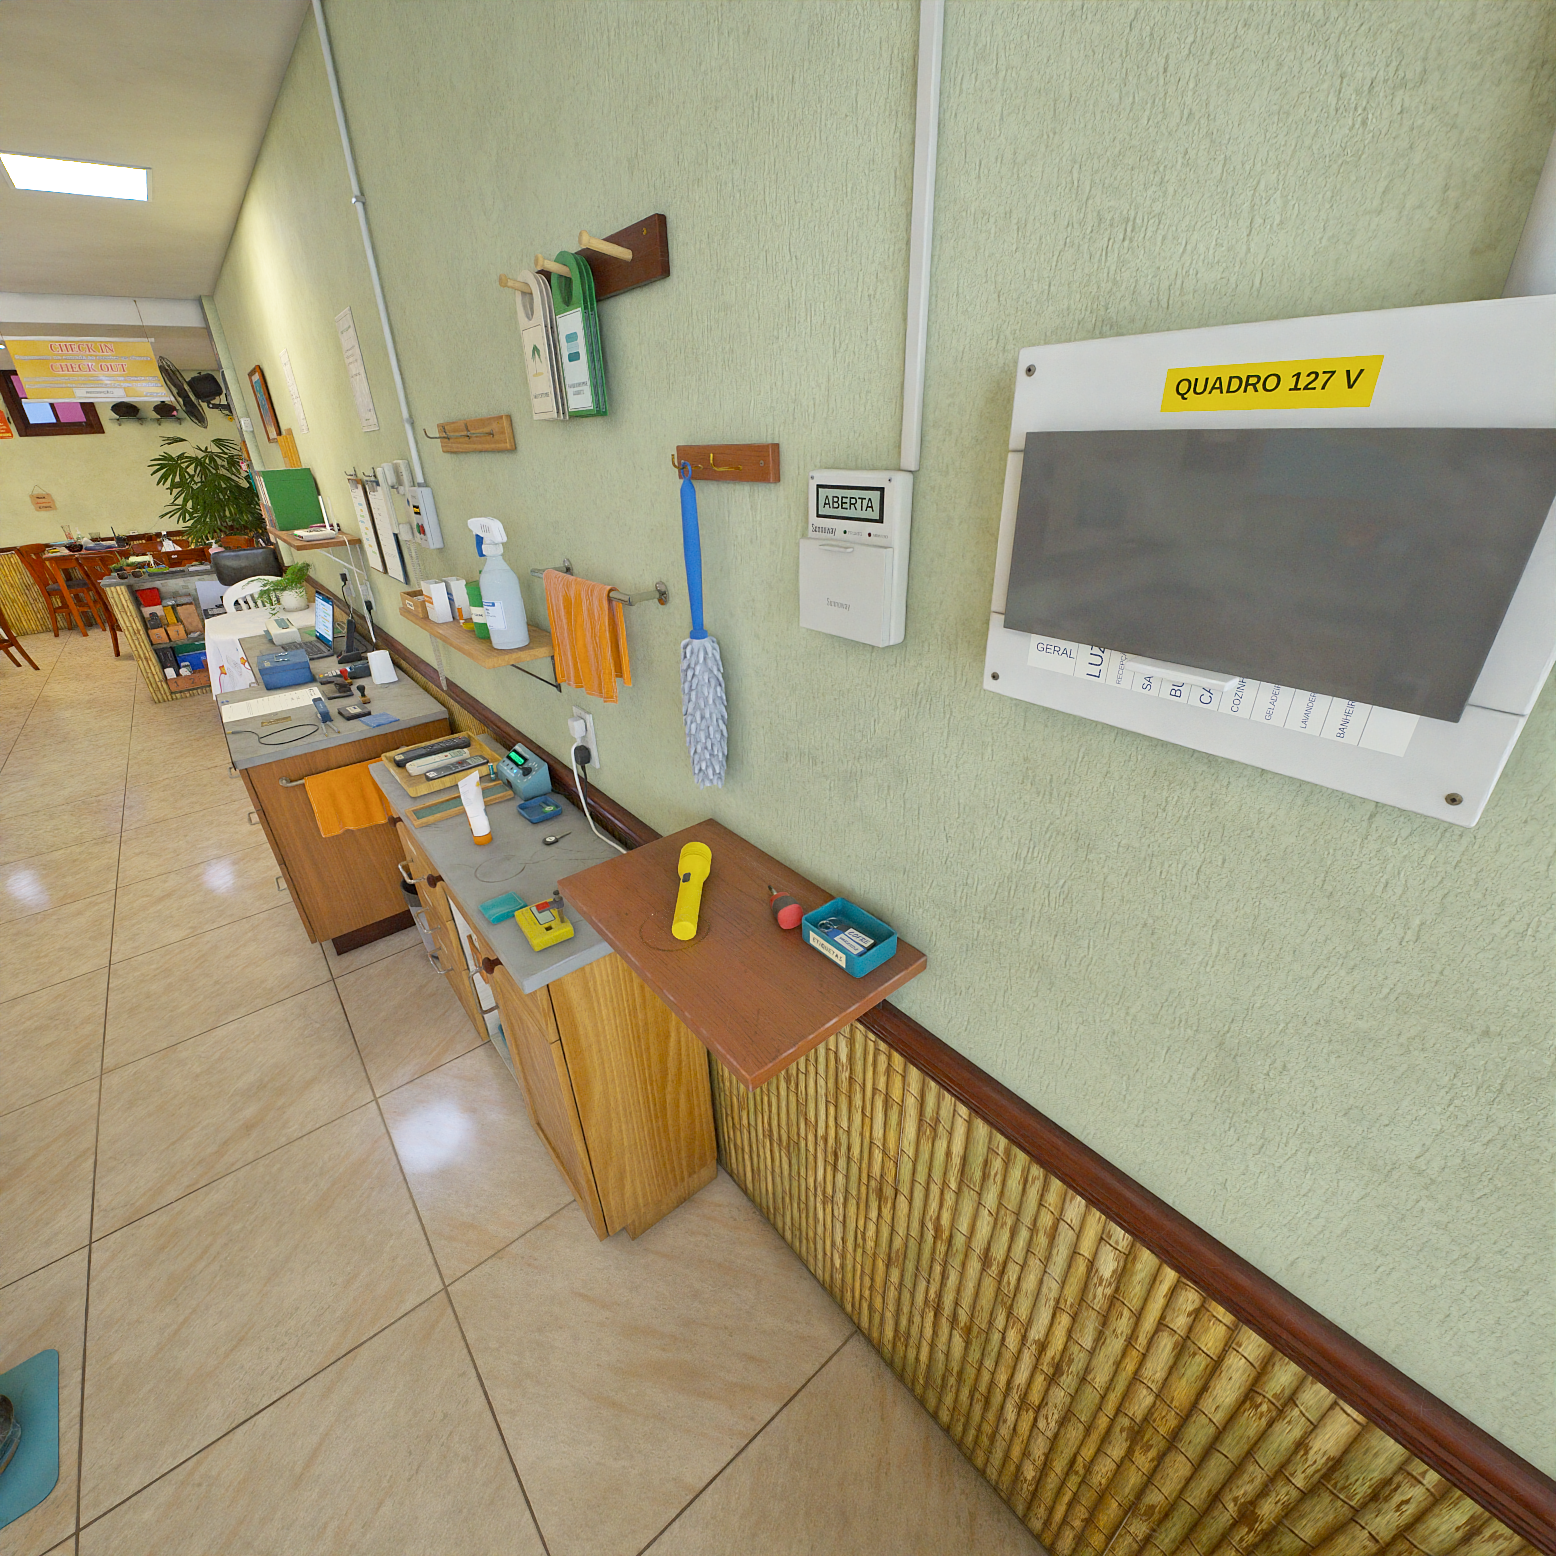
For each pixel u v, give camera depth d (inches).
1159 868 21.98
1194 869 21.10
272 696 96.00
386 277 60.48
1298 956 19.49
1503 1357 18.27
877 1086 38.68
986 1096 30.71
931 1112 35.45
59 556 252.62
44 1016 81.94
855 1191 44.69
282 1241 57.82
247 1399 47.73
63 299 144.97
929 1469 43.87
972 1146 33.68
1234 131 15.01
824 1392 47.82
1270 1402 24.58
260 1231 58.59
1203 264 16.25
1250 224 15.34
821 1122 45.35
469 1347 50.69
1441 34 12.25
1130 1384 30.11
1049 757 23.86
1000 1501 42.32
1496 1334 18.25
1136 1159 26.26
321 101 60.02
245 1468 44.26
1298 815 18.41
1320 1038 19.68
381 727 84.68
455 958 69.51
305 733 82.94
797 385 27.43
